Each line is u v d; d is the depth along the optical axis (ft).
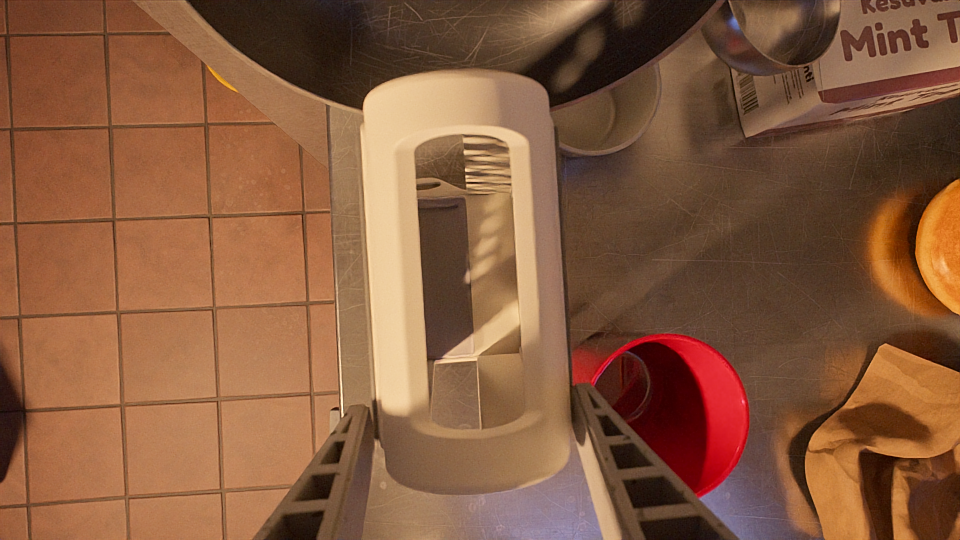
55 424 3.895
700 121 1.202
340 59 0.734
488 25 0.775
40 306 3.889
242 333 3.996
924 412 1.116
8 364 3.874
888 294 1.234
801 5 0.848
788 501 1.215
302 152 4.033
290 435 4.020
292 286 4.021
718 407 0.952
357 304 1.146
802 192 1.219
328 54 0.722
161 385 3.950
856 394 1.213
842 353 1.225
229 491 3.992
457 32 0.779
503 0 0.747
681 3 0.640
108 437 3.922
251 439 3.999
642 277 1.192
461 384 1.162
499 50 0.789
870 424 1.146
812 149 1.221
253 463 4.000
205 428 3.972
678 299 1.197
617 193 1.188
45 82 3.897
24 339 3.882
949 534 1.231
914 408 1.133
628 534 0.319
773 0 0.862
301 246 4.026
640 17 0.688
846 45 0.960
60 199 3.902
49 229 3.895
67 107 3.907
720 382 0.931
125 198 3.935
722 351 1.205
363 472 0.417
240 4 0.615
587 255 1.183
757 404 1.210
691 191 1.200
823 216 1.223
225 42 0.612
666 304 1.195
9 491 3.871
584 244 1.182
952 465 1.219
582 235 1.182
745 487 1.208
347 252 1.145
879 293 1.232
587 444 0.408
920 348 1.239
